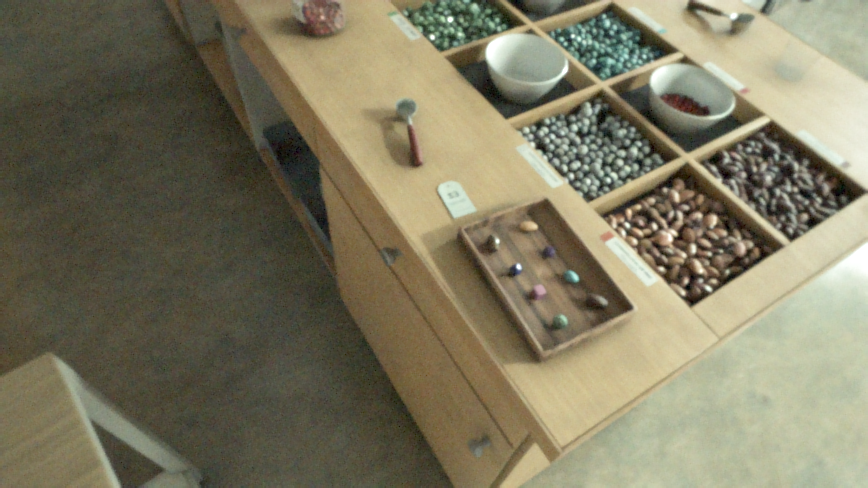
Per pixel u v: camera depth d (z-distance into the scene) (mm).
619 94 941
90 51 2263
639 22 1016
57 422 702
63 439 691
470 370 805
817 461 1469
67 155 1925
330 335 1591
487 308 639
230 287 1661
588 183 788
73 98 2094
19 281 1626
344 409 1469
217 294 1645
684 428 1499
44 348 1511
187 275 1676
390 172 753
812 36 2687
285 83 897
